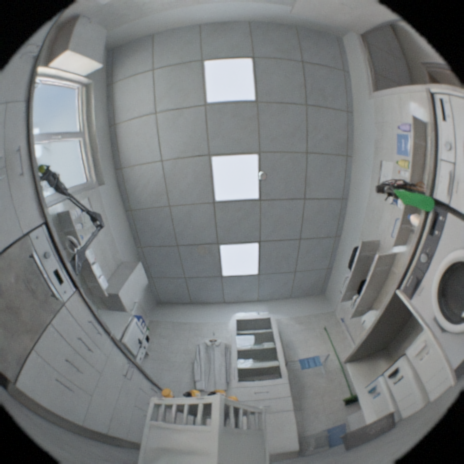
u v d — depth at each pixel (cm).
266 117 185.4
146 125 188.8
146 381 145.0
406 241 122.7
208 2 80.5
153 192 229.4
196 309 308.8
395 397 60.8
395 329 113.6
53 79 78.1
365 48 93.1
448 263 44.5
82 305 90.5
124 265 219.0
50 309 63.9
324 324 250.9
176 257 276.2
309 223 247.0
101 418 67.3
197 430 43.4
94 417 61.9
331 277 288.1
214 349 227.6
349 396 138.8
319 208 236.1
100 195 183.9
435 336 46.6
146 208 240.7
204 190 228.4
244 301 318.5
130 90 165.2
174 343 244.2
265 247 265.8
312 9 68.0
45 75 64.6
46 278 61.2
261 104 178.3
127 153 204.1
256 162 210.4
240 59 150.7
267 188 225.9
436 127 39.8
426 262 63.1
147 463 30.4
